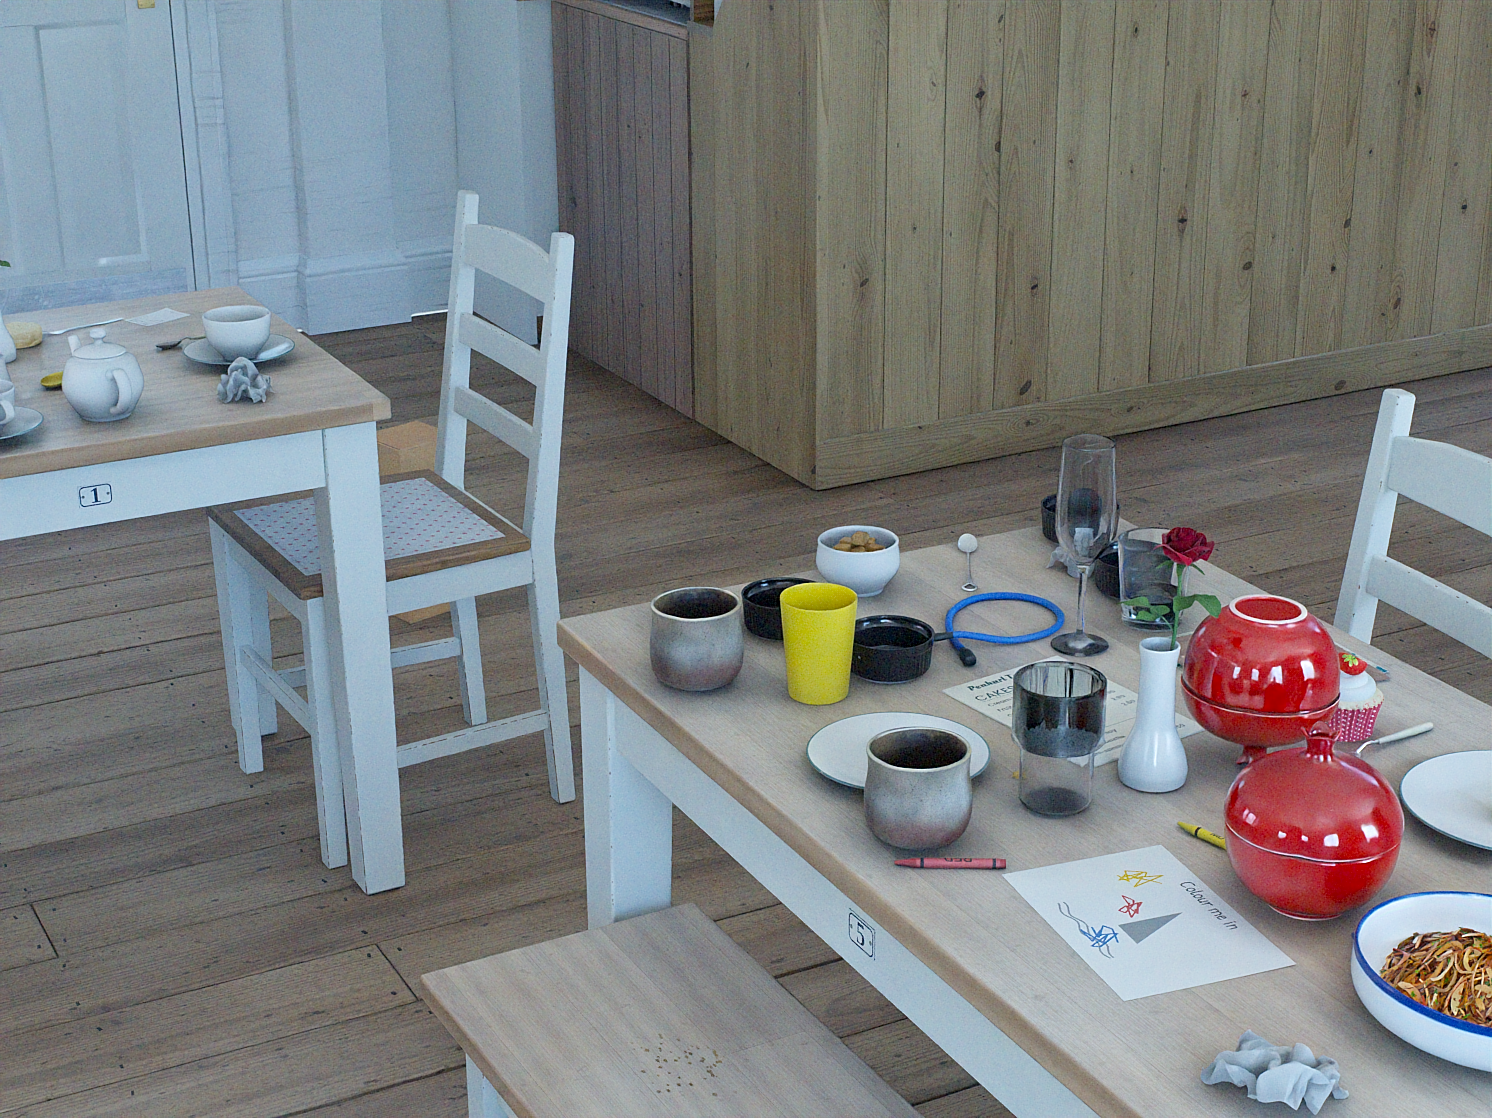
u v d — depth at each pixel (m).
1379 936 1.823
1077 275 5.302
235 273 6.243
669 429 5.557
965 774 1.996
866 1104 2.189
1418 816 2.031
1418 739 2.216
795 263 5.045
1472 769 2.131
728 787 2.180
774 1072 2.239
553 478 3.575
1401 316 5.799
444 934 3.392
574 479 5.229
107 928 3.415
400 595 3.497
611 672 2.387
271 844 3.652
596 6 5.697
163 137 6.074
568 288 3.492
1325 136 5.511
